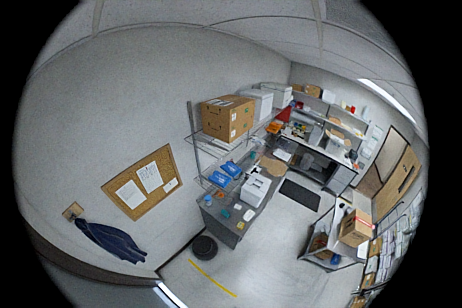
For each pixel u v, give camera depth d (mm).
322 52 603
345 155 1897
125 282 574
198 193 1334
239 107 702
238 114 724
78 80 231
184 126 844
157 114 651
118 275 518
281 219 1997
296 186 2524
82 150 369
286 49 974
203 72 749
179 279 1254
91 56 223
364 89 1158
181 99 729
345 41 217
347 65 578
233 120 709
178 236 1380
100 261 466
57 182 255
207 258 1483
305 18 219
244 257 1552
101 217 530
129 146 588
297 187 2501
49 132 180
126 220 709
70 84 204
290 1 139
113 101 424
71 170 331
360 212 754
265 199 1377
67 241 256
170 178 922
